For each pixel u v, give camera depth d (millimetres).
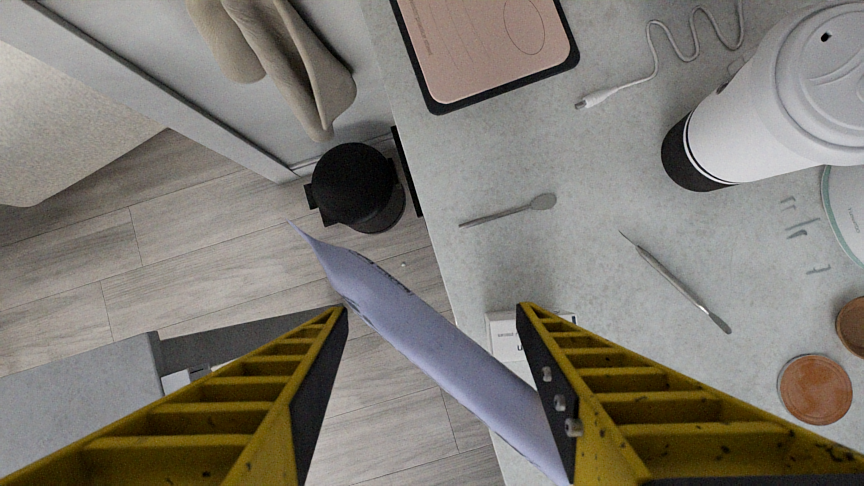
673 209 416
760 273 406
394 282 138
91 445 77
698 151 352
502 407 124
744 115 286
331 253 141
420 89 438
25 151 1129
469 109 436
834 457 71
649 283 412
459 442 1294
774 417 80
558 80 432
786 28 260
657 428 78
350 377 1329
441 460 1293
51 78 1067
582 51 433
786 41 259
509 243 423
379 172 1094
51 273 1415
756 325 403
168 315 1380
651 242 414
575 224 420
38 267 1420
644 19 432
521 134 431
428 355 129
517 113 432
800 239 406
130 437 79
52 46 582
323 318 140
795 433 76
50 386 490
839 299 400
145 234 1406
